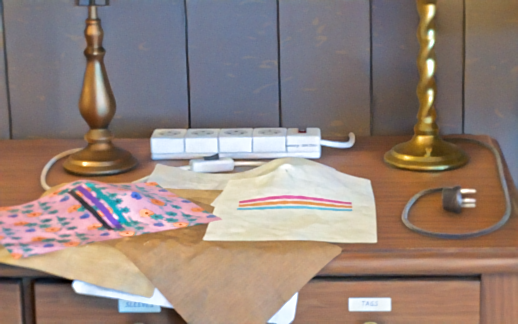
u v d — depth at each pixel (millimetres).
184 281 1783
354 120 2457
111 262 1796
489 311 1815
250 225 1884
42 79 2466
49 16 2438
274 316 1779
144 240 1832
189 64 2447
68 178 2132
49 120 2484
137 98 2466
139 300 1780
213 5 2419
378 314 1813
